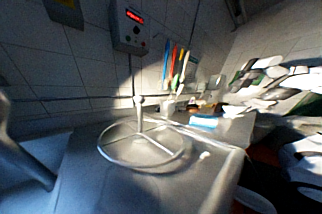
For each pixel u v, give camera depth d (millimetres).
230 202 141
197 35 737
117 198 154
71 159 246
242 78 516
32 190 351
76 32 342
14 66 296
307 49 856
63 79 380
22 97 336
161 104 558
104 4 352
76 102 445
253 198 488
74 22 304
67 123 448
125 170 209
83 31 351
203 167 215
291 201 476
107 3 356
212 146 297
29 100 319
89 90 455
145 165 185
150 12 459
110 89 516
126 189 168
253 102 446
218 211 129
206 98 1587
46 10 260
